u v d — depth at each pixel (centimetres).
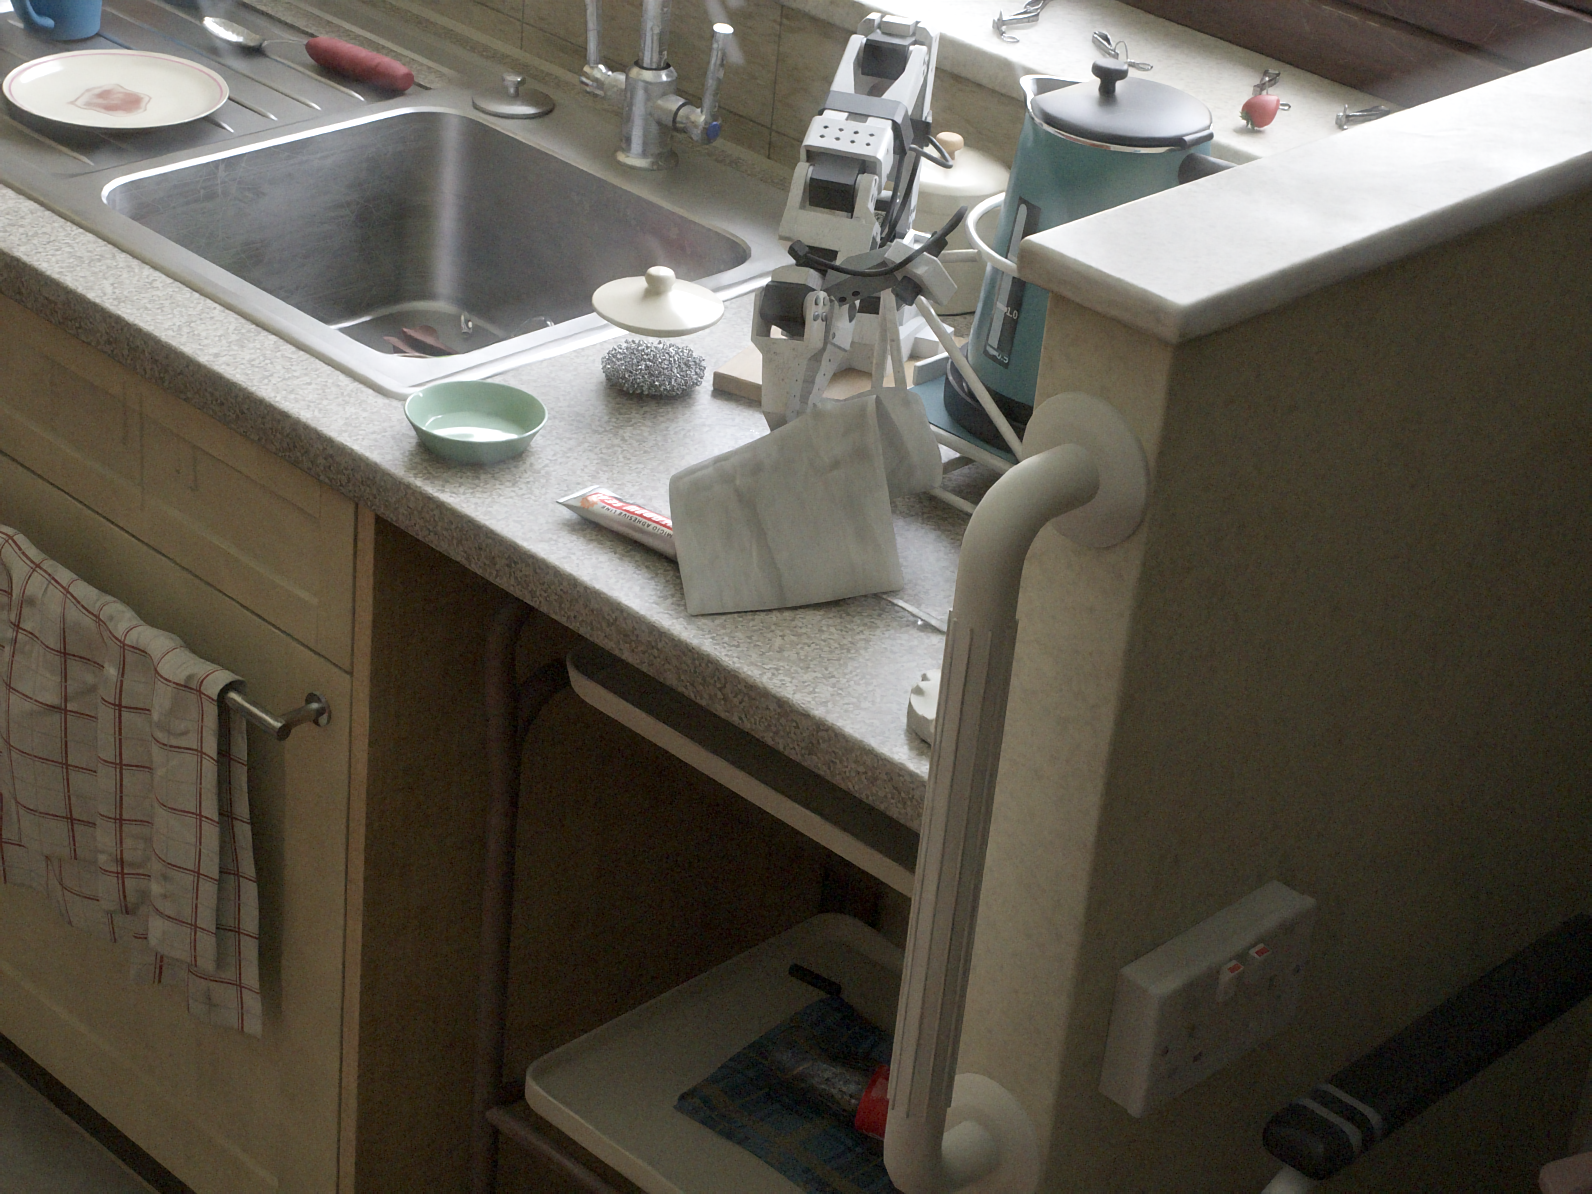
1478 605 190.5
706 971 265.9
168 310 229.9
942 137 239.2
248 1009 241.9
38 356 241.8
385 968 235.7
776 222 254.1
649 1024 247.2
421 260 274.5
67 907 253.8
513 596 218.4
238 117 265.1
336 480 215.5
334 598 222.3
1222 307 154.4
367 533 217.3
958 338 234.6
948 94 249.0
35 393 243.6
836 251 203.5
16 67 270.5
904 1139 173.1
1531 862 211.4
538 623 232.9
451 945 240.2
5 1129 285.5
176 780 232.2
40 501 246.2
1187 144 202.8
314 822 232.3
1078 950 171.7
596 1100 238.7
